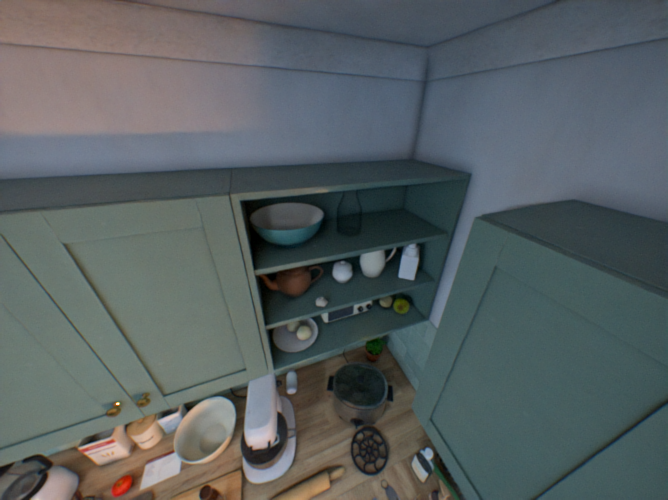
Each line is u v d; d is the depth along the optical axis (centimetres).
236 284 64.9
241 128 75.9
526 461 43.3
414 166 88.8
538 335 37.7
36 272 46.7
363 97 85.4
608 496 31.9
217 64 66.5
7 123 57.3
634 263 30.2
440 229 93.5
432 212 96.6
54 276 48.1
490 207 74.9
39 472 85.2
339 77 79.5
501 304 42.9
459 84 78.1
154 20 55.9
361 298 90.4
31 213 42.3
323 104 81.6
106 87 60.6
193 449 108.0
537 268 35.5
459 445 60.2
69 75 57.4
